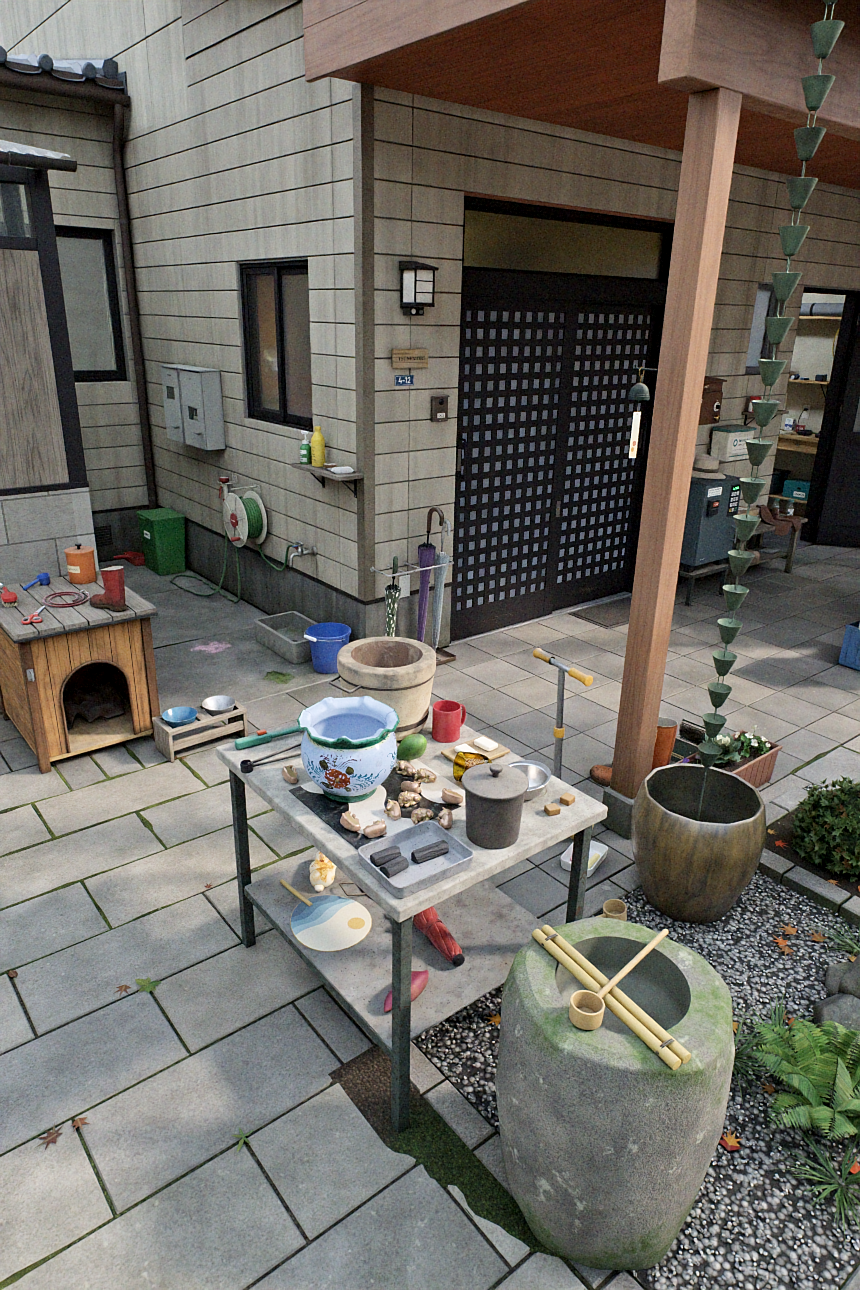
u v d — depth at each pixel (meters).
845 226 6.157
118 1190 1.844
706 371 5.642
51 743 3.461
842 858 2.857
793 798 3.338
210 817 3.203
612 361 5.149
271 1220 1.792
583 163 4.444
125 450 6.221
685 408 2.584
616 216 4.739
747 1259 1.741
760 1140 1.993
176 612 5.341
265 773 2.195
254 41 4.114
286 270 4.429
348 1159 1.923
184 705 4.096
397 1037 1.881
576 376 4.996
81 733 3.679
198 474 5.743
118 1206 1.811
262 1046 2.214
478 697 4.255
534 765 2.147
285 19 3.879
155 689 3.673
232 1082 2.108
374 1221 1.793
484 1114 2.043
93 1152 1.926
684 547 5.601
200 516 5.869
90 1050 2.189
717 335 5.600
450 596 4.790
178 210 5.154
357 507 4.273
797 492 7.749
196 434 5.214
